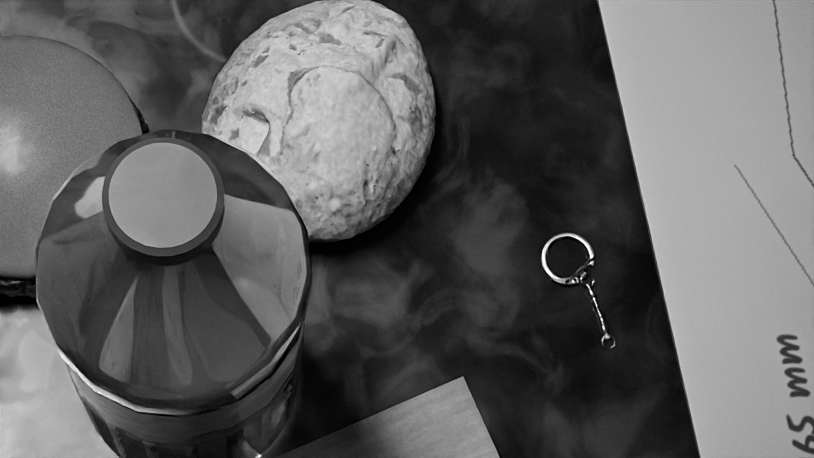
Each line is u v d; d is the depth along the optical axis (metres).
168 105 0.965
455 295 0.955
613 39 0.980
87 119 0.898
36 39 0.915
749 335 0.956
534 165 0.969
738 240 0.965
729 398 0.950
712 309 0.957
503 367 0.949
